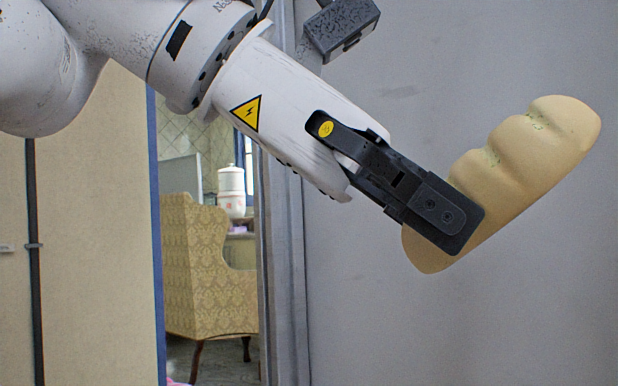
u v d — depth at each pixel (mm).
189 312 4449
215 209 4458
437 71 643
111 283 2244
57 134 2175
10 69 370
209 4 424
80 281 2195
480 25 596
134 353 2274
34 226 2098
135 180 2297
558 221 542
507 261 580
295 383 809
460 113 618
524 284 568
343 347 765
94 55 461
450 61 627
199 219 4407
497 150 409
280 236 798
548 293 550
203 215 4420
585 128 388
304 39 444
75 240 2191
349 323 757
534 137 393
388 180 393
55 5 434
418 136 669
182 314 4539
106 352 2228
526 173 398
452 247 418
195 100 455
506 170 406
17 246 2103
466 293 617
